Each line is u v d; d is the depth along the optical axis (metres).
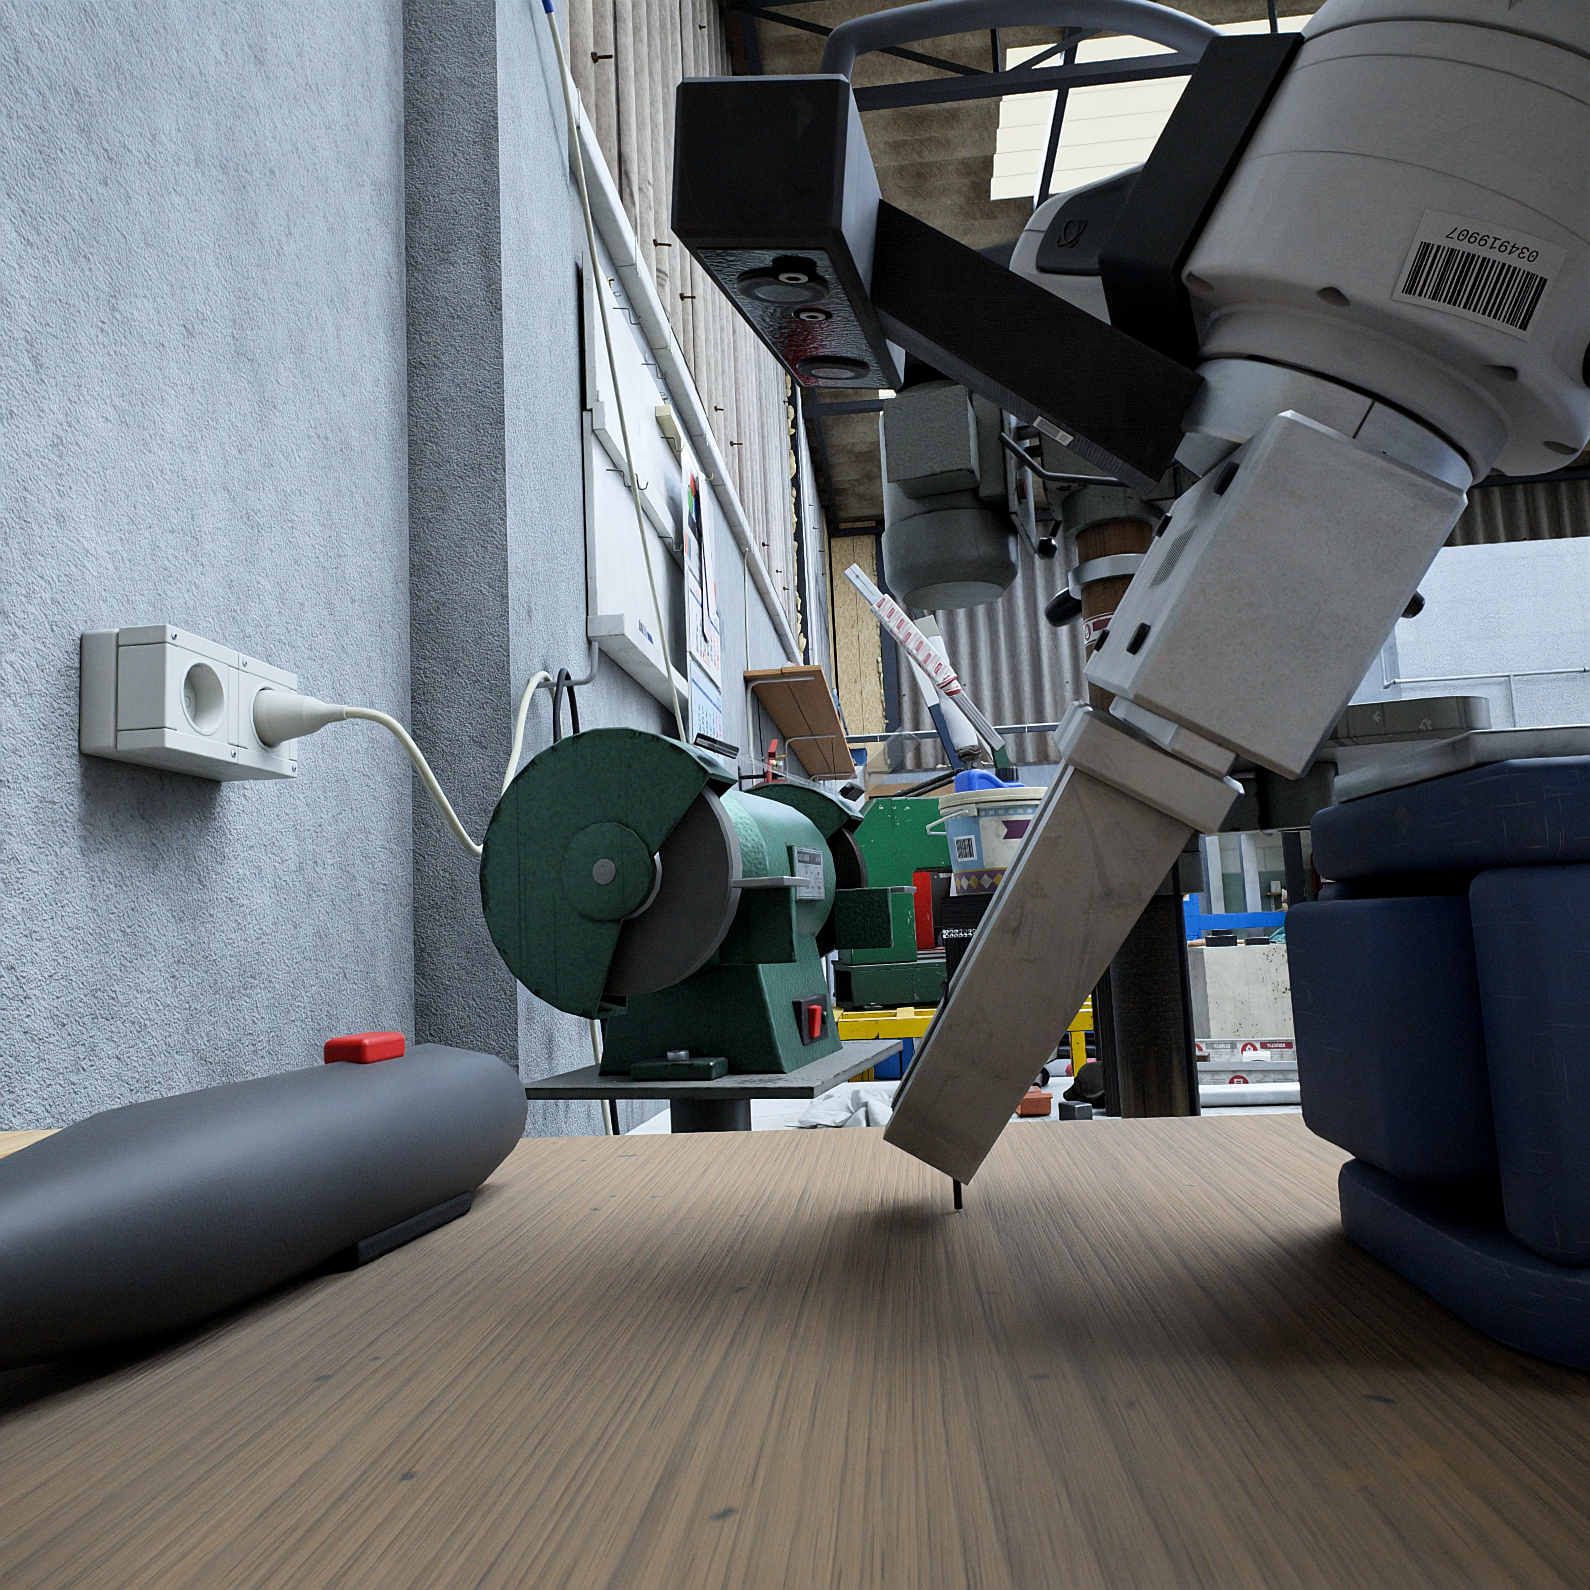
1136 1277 0.216
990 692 10.175
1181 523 0.256
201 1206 0.199
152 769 0.723
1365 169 0.201
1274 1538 0.126
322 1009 0.916
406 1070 0.276
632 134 2.563
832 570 10.377
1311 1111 0.223
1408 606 1.293
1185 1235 0.242
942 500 1.271
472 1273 0.240
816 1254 0.242
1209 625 0.194
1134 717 0.257
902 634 2.798
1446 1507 0.130
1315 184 0.206
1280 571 0.191
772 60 4.816
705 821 0.696
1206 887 9.745
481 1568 0.127
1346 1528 0.127
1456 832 0.186
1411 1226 0.200
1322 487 0.188
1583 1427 0.148
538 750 1.185
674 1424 0.162
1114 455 0.240
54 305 0.660
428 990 1.086
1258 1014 4.661
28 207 0.644
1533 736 0.184
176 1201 0.195
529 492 1.205
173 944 0.734
